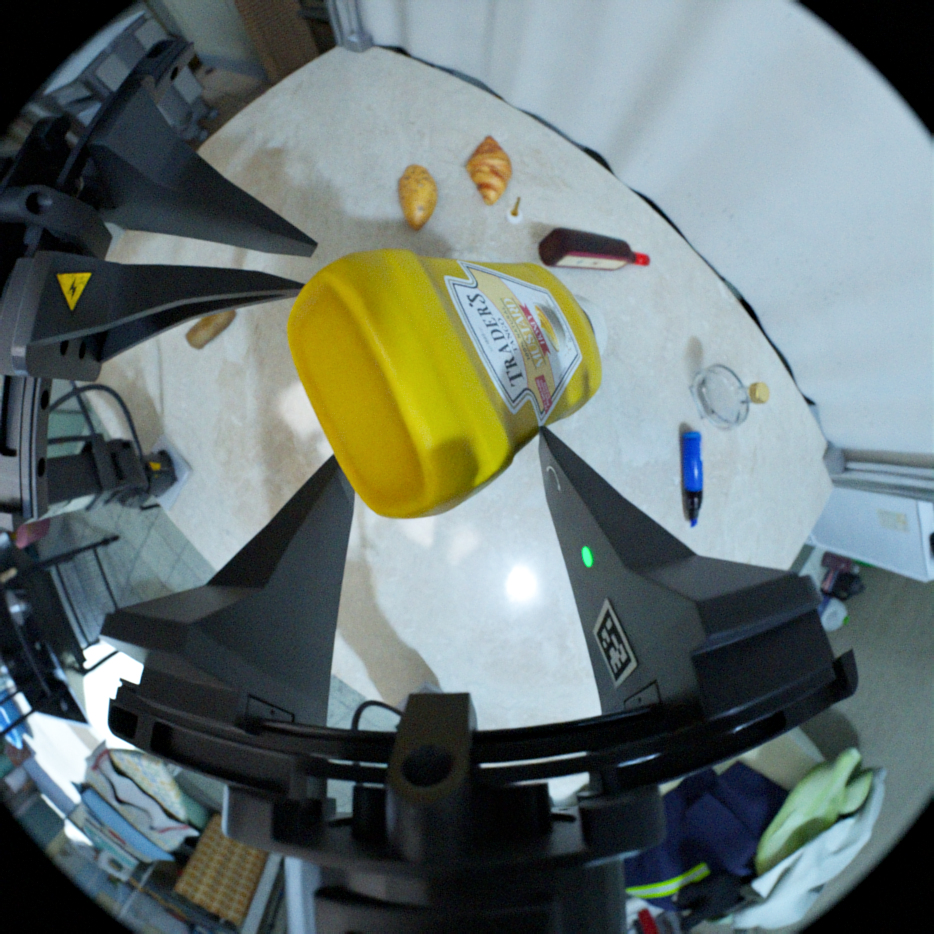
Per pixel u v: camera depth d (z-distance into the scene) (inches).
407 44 15.52
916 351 8.88
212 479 18.32
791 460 20.01
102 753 16.86
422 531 19.08
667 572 2.29
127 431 17.73
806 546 56.17
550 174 17.89
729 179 12.42
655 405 19.20
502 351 4.02
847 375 14.75
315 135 16.88
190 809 48.08
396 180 17.53
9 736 42.88
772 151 8.95
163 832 17.75
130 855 18.71
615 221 18.30
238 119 16.21
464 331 3.60
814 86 4.39
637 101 12.08
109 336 3.34
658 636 2.15
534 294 5.09
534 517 19.31
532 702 20.21
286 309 17.86
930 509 15.30
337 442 3.86
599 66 11.06
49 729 51.30
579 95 13.84
